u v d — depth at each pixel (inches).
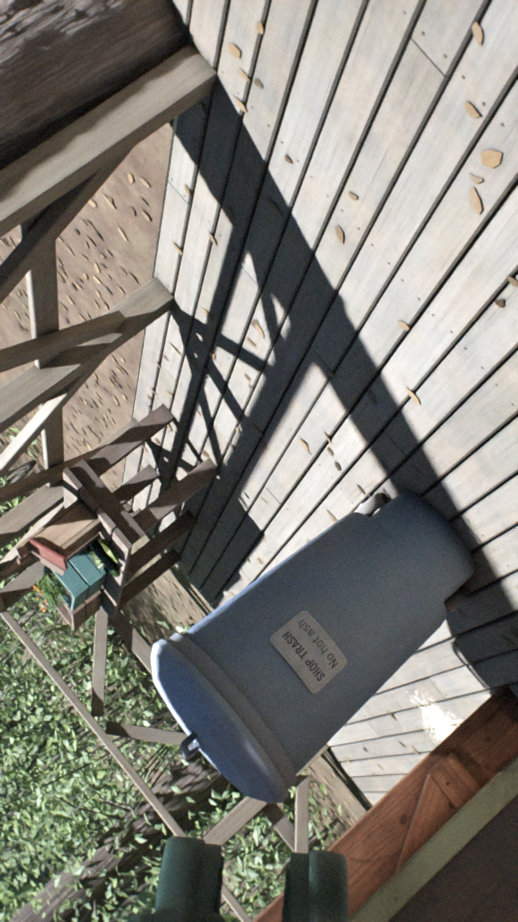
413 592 121.24
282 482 160.69
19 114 97.58
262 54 94.59
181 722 123.05
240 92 101.19
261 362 137.78
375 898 130.44
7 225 97.79
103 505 177.16
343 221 100.96
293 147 99.84
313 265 110.82
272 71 94.97
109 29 99.30
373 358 113.23
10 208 96.94
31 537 177.40
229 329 139.43
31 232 107.84
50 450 178.75
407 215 92.30
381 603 119.93
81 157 98.85
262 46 93.85
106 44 99.87
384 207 94.38
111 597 225.40
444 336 99.63
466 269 90.46
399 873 131.38
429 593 122.10
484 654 140.72
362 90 86.57
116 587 211.18
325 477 145.53
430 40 77.17
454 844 133.21
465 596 131.02
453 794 135.48
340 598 119.28
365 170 93.06
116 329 145.44
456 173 84.55
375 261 100.91
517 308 88.37
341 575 120.48
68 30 97.71
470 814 134.05
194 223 127.34
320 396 130.45
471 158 81.38
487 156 79.59
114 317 143.30
